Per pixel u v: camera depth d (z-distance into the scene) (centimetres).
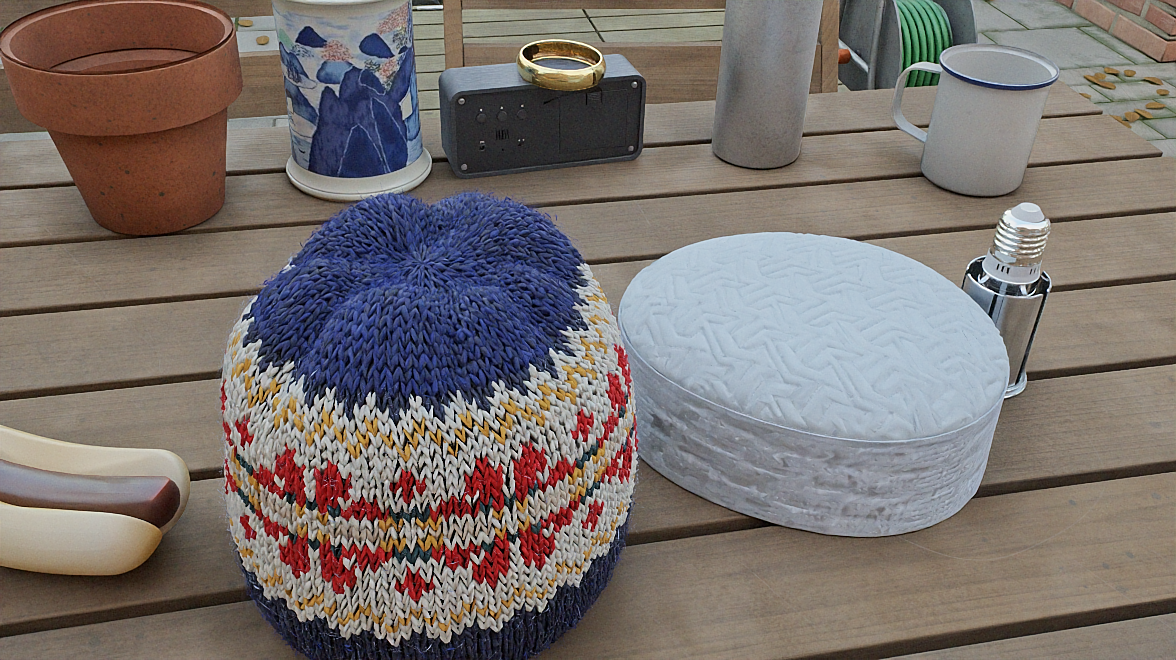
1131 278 73.7
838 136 90.6
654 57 121.8
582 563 44.0
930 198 82.1
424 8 251.0
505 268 42.7
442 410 38.2
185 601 49.2
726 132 84.7
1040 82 77.2
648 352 54.1
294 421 38.5
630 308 56.7
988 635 49.4
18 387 60.6
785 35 78.9
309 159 78.3
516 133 81.8
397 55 75.4
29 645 46.7
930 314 54.5
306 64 74.0
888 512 52.3
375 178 78.7
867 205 80.9
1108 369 65.9
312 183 79.1
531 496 40.2
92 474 50.1
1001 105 77.9
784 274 57.0
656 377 53.8
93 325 65.6
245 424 40.4
